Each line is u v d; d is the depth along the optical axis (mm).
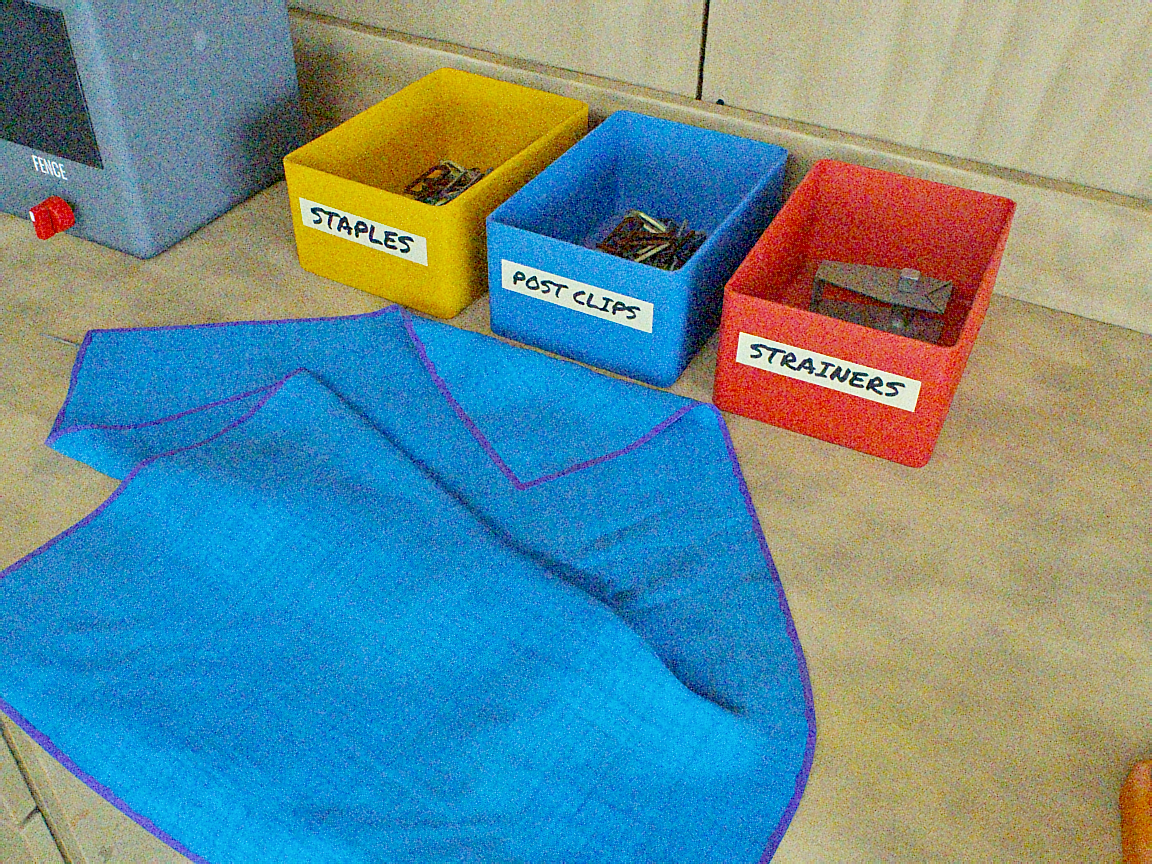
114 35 775
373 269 826
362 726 550
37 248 888
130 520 653
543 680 550
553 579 589
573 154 838
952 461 710
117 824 767
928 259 835
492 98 938
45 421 726
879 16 808
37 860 738
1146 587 631
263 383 757
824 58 843
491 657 569
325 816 512
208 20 845
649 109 908
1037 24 762
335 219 817
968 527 665
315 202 817
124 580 618
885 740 551
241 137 914
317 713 556
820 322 672
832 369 686
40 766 685
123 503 661
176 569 624
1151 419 745
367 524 631
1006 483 695
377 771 531
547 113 919
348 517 635
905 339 654
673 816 516
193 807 525
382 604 591
